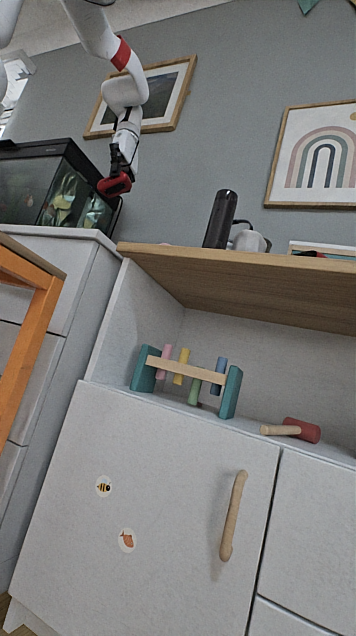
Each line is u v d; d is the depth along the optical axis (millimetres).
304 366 813
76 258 686
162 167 1265
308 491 407
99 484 516
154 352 693
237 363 880
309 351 819
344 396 758
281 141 1065
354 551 371
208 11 1472
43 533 526
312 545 388
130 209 1259
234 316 926
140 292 728
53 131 1643
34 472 628
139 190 1273
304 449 452
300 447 463
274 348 855
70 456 552
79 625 460
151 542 459
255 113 1172
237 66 1285
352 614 354
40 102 1787
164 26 1566
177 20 1541
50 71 1856
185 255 583
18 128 1788
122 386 685
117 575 462
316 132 1030
